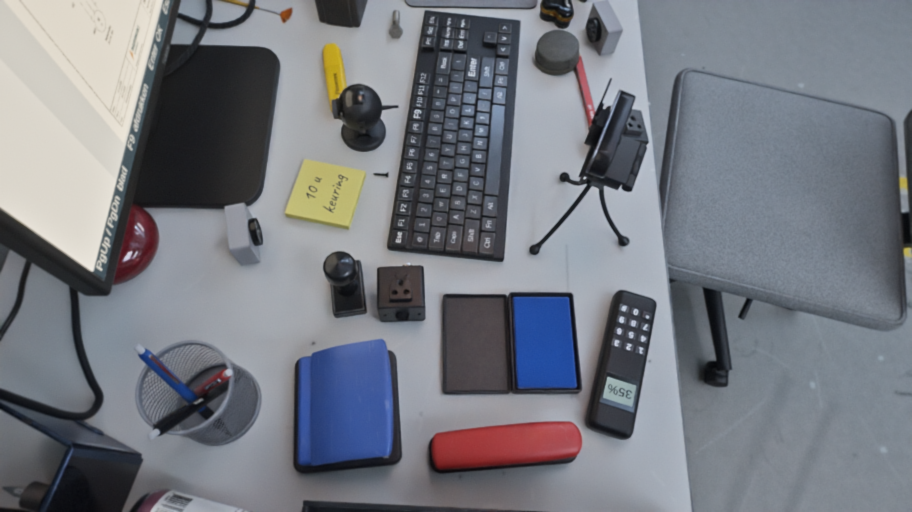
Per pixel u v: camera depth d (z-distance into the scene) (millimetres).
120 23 520
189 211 674
